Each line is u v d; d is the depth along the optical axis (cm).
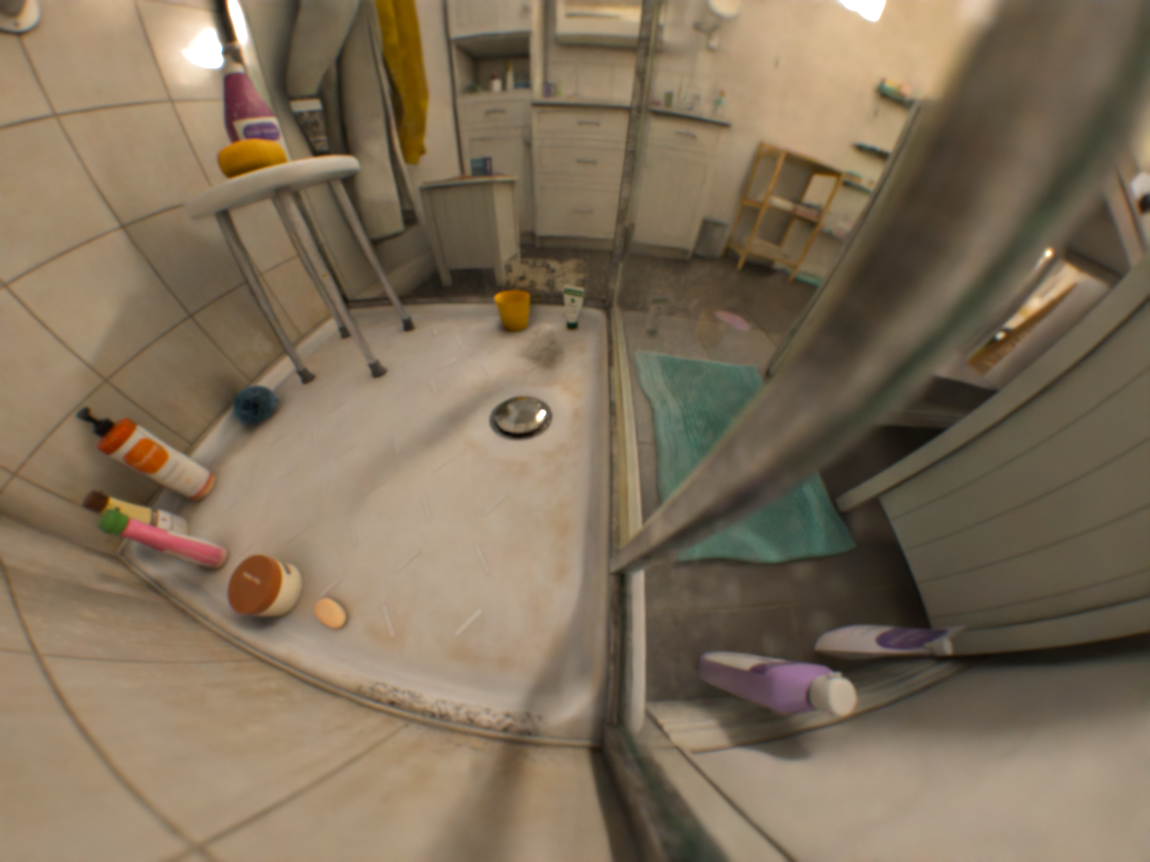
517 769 12.8
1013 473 16.4
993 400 19.1
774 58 68.9
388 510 34.8
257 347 47.1
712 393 66.1
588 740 17.3
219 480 34.3
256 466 37.2
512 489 38.3
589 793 10.6
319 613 23.9
